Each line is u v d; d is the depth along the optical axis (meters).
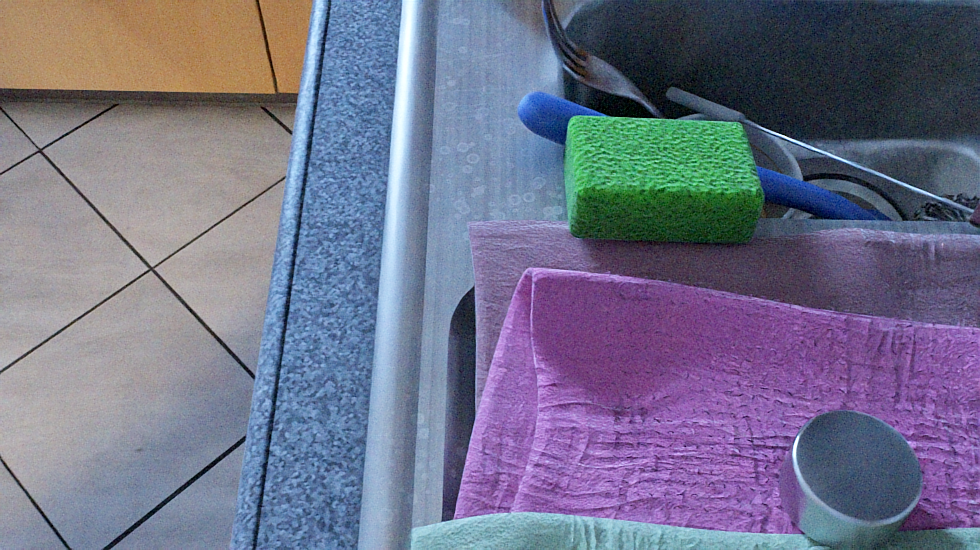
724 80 0.604
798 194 0.522
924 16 0.564
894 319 0.426
